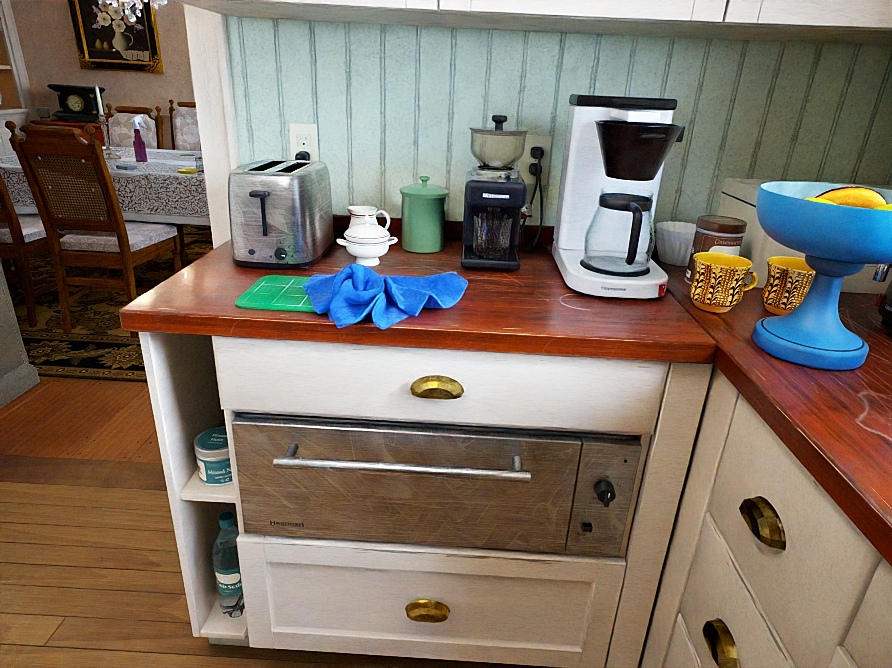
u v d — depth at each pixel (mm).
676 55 1329
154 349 1046
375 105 1396
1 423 2240
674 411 1020
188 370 1183
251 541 1175
